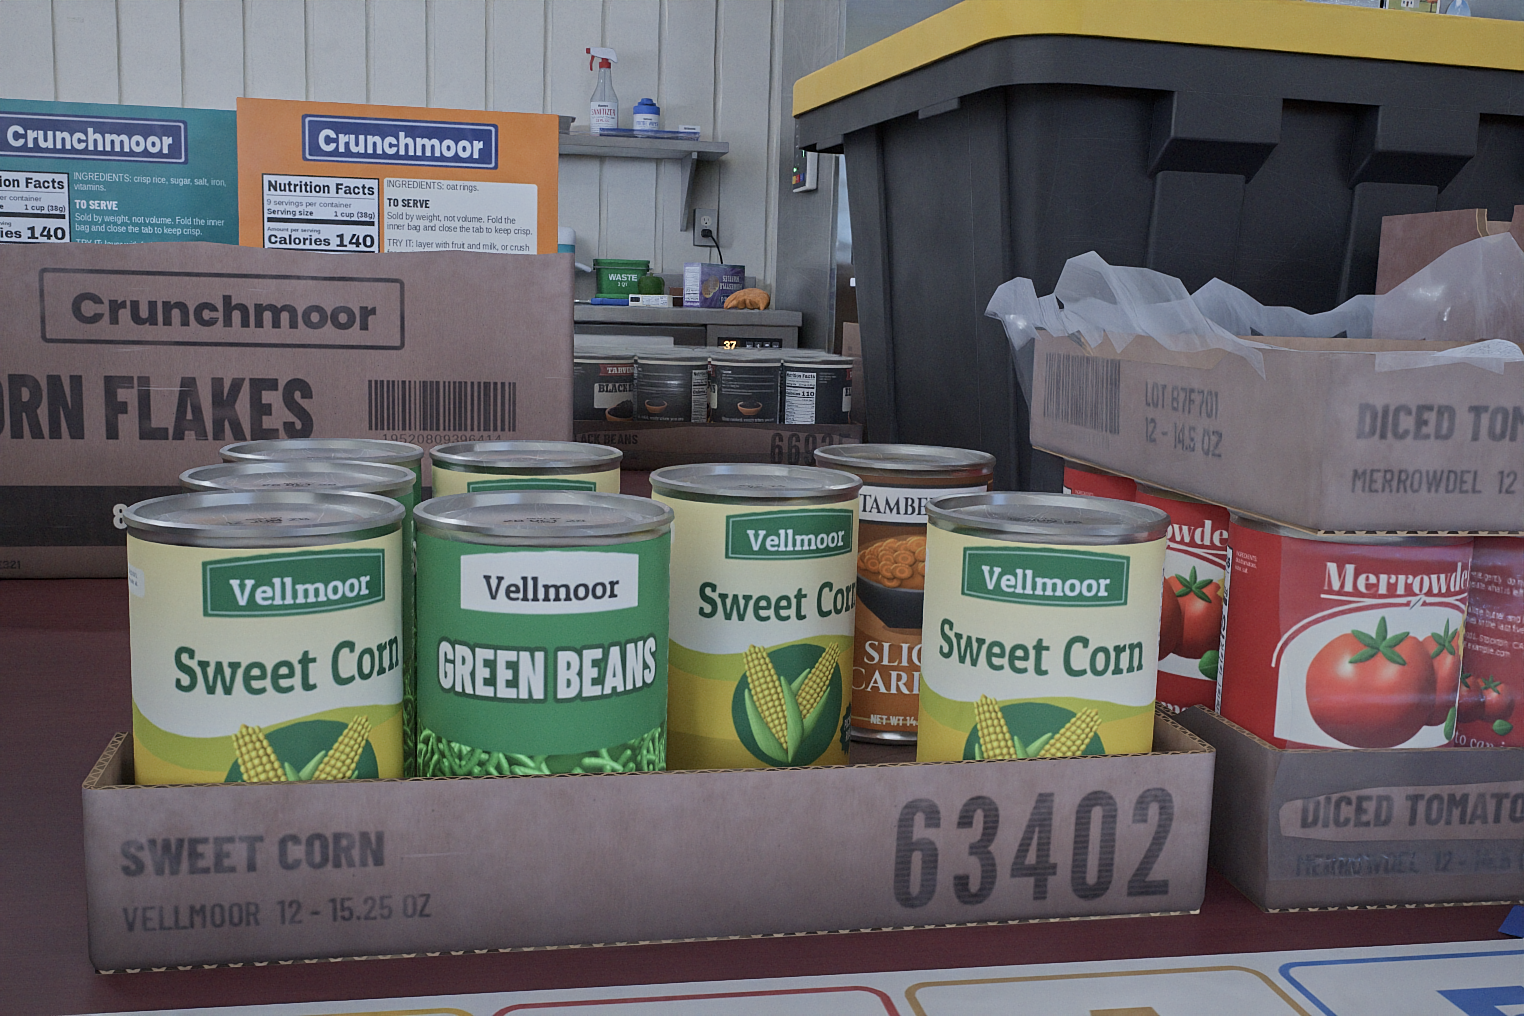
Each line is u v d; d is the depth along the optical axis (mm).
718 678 484
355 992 371
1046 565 415
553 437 909
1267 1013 371
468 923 391
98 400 851
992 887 418
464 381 892
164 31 4350
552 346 901
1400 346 655
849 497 493
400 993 371
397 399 886
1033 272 947
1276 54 897
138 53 4346
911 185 1138
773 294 4774
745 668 481
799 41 4158
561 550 387
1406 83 923
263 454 554
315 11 4413
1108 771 419
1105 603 418
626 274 4400
